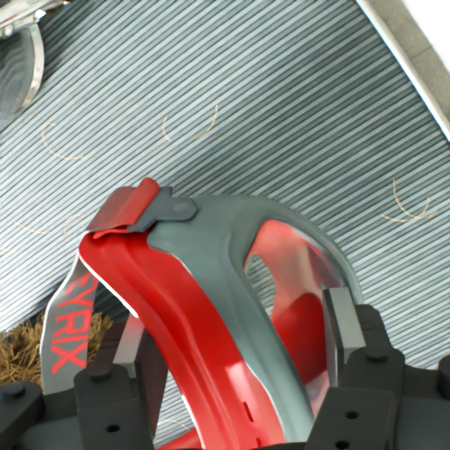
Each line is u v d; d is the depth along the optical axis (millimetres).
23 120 418
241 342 166
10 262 472
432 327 409
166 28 367
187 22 362
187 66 375
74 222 443
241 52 363
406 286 401
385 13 1058
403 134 359
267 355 167
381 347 148
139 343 174
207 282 164
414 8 1039
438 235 380
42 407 157
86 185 428
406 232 385
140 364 165
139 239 181
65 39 385
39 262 466
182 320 174
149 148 405
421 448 145
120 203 188
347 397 127
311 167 383
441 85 1088
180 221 174
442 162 359
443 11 1026
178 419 499
